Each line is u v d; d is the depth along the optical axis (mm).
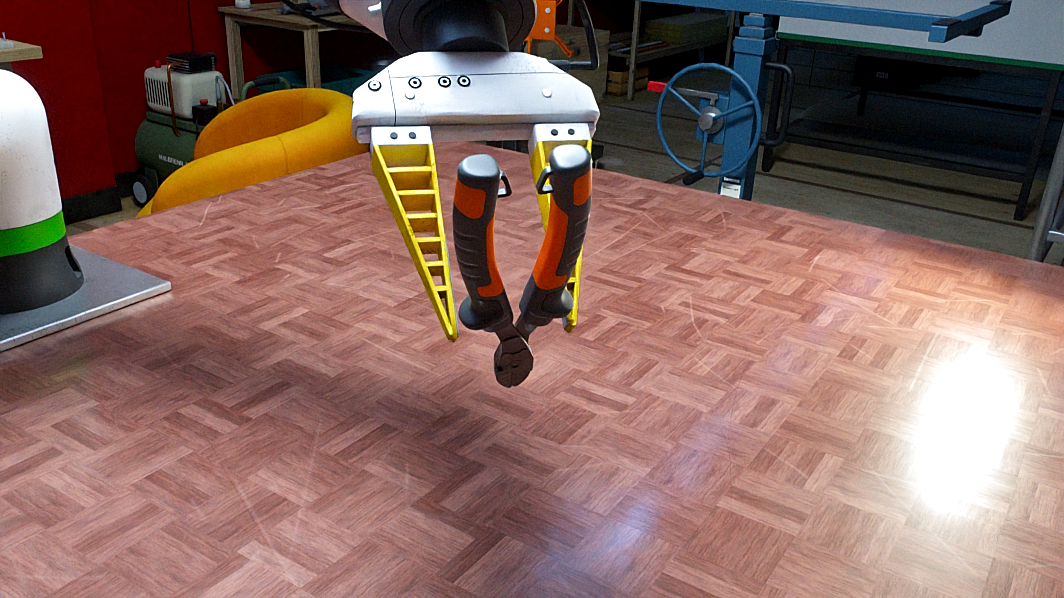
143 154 3928
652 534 741
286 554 701
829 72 7956
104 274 1148
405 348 1022
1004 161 5356
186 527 726
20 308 1040
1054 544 749
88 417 867
